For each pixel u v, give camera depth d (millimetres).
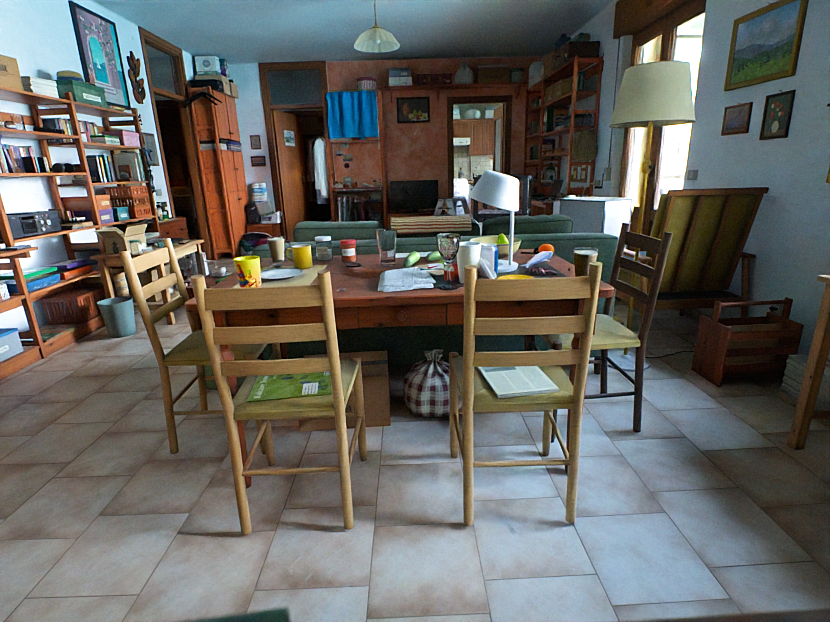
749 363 2344
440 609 1212
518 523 1502
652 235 2757
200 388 2189
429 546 1421
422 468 1798
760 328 2401
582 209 3669
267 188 7125
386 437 2017
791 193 2517
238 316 1516
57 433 2120
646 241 1881
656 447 1882
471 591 1262
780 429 1974
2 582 1324
